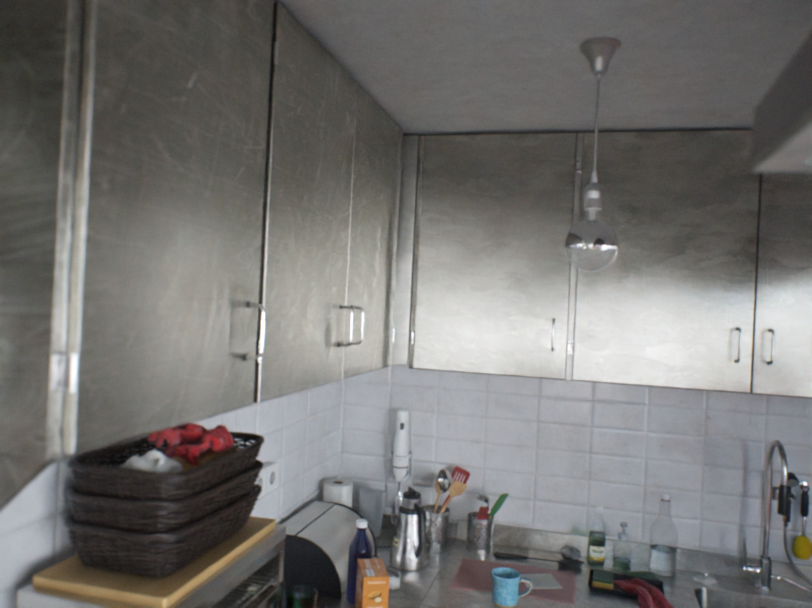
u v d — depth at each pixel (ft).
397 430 8.676
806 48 2.101
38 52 2.825
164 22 3.302
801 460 7.740
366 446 9.081
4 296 2.847
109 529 3.749
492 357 7.587
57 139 2.793
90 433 2.930
